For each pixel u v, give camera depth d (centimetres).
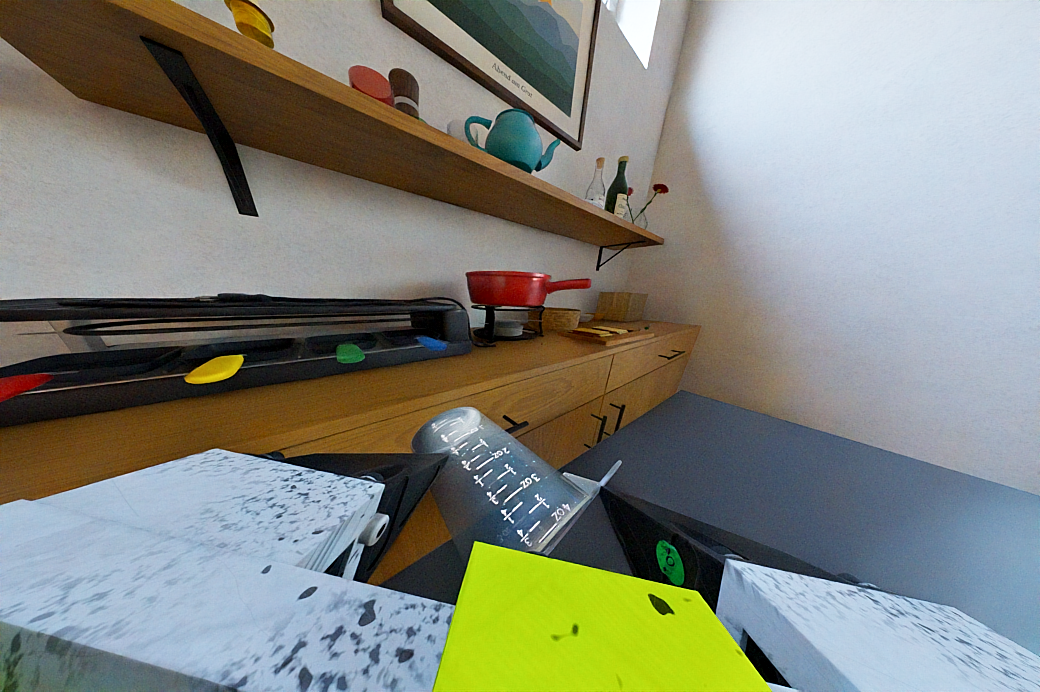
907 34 63.5
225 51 22.8
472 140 50.7
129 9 19.5
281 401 23.7
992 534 20.5
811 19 73.8
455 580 16.0
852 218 75.5
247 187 39.4
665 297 121.3
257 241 42.3
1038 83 53.8
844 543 19.3
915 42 62.9
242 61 23.6
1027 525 21.5
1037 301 58.3
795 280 87.2
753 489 24.5
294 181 42.7
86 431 18.0
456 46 49.9
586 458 28.4
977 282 63.2
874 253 73.8
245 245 41.6
